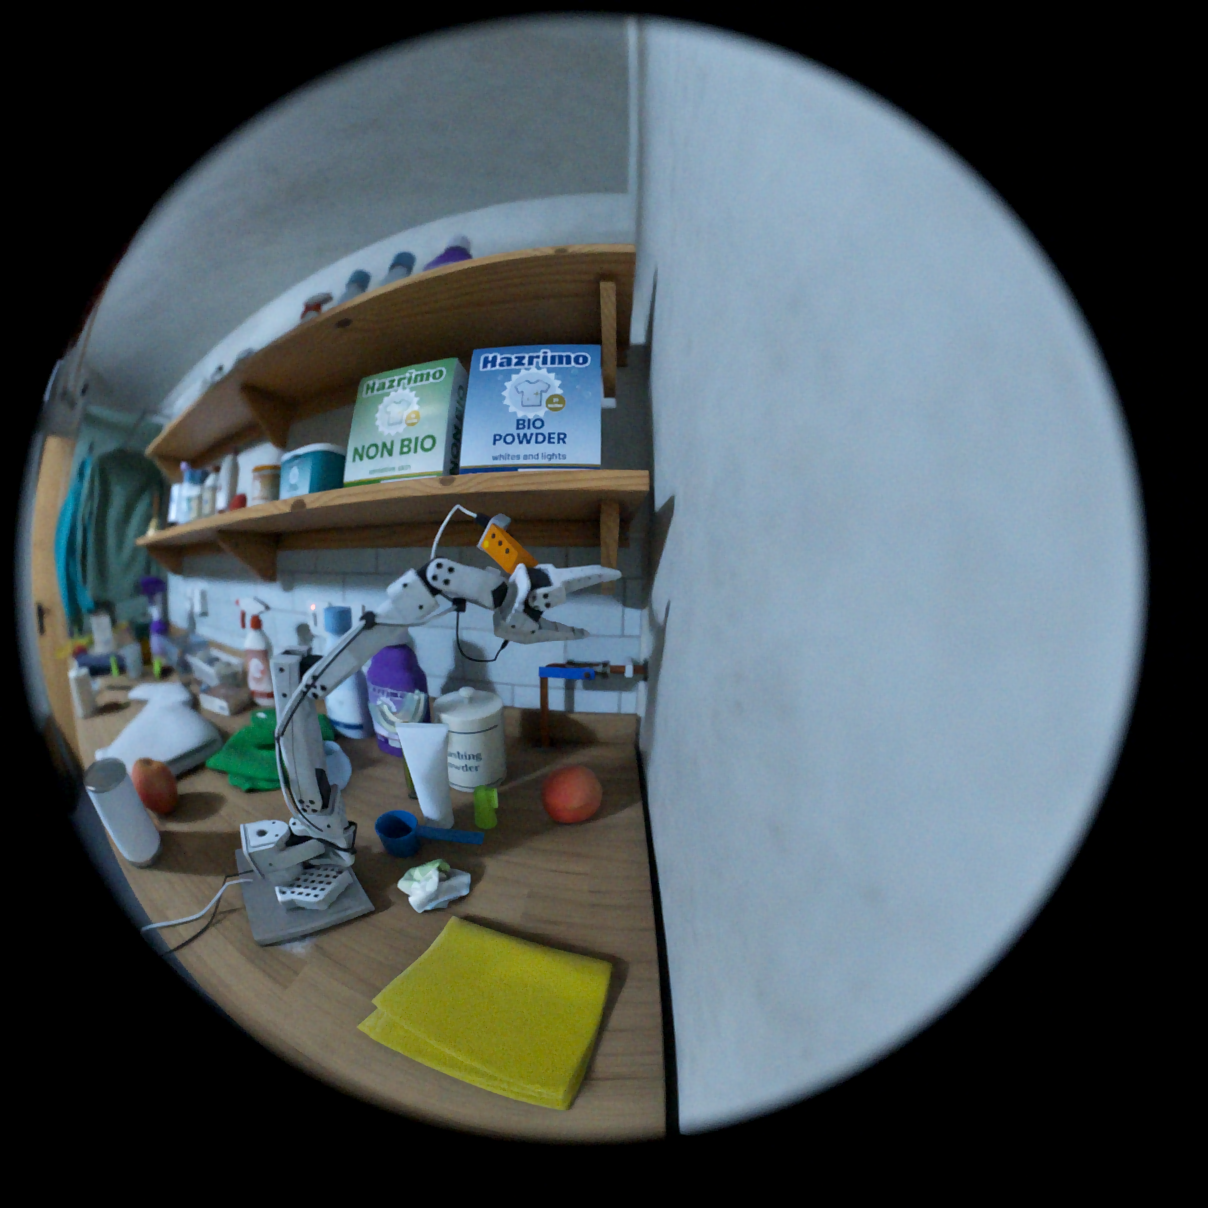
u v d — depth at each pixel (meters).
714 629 0.204
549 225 0.543
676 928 0.166
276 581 0.620
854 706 0.068
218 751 0.287
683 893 0.177
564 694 0.590
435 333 0.466
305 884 0.151
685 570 0.292
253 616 0.513
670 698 0.332
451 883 0.227
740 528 0.162
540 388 0.408
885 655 0.059
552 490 0.326
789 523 0.111
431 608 0.238
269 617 0.654
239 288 0.464
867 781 0.055
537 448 0.412
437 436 0.425
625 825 0.351
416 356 0.529
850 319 0.055
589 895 0.239
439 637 0.605
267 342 0.632
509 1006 0.101
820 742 0.080
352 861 0.195
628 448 0.560
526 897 0.232
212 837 0.145
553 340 0.523
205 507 0.485
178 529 0.401
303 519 0.437
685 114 0.071
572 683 0.587
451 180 0.420
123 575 0.463
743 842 0.114
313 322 0.344
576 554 0.576
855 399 0.064
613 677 0.581
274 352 0.371
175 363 0.568
